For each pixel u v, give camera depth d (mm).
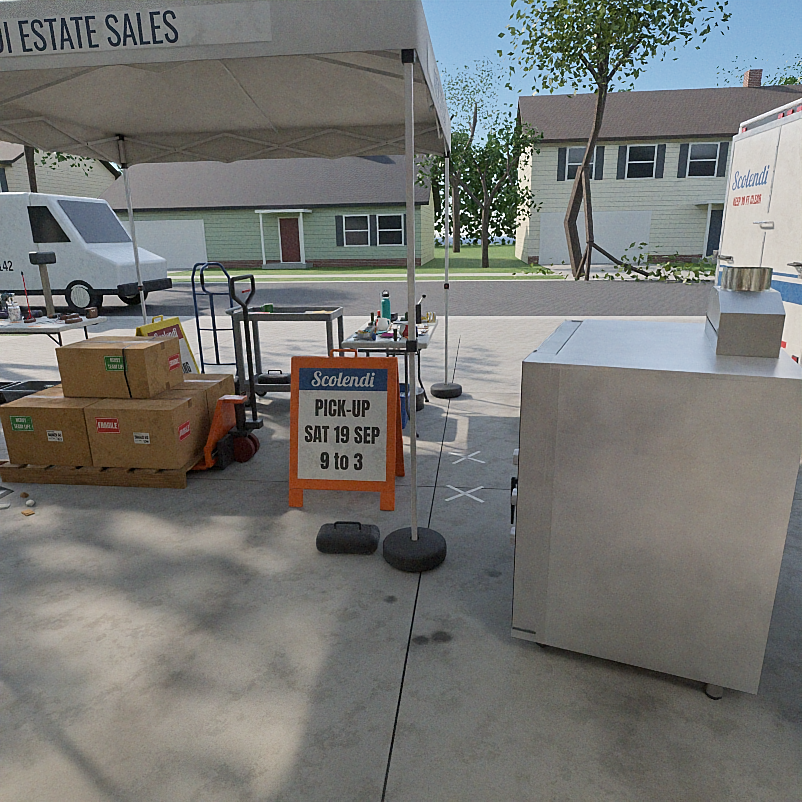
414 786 1624
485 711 1874
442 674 2035
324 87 4471
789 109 3767
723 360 1792
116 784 1644
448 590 2513
